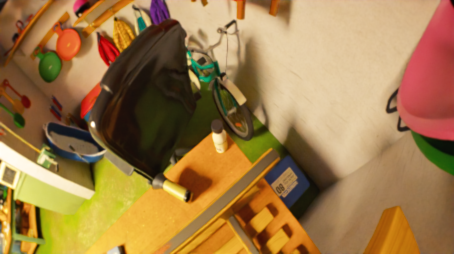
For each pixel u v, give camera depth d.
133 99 0.432
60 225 1.311
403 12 0.134
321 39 0.508
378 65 0.340
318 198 1.074
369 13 0.254
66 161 1.121
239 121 1.497
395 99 0.333
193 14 1.202
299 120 0.985
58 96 1.179
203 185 0.497
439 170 0.109
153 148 0.699
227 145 0.519
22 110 0.554
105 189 1.414
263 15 0.678
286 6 0.533
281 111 1.107
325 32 0.468
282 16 0.592
